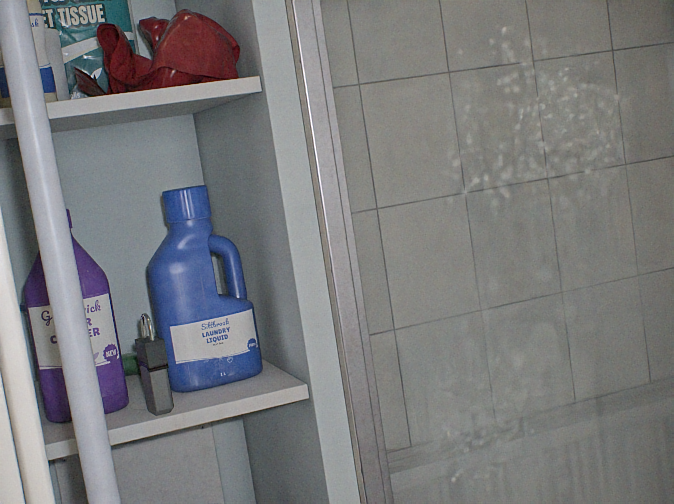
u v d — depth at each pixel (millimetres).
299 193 1201
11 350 488
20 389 490
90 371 725
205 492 1589
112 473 736
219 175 1462
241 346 1291
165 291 1257
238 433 1606
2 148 1461
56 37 1266
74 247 1209
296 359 1259
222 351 1280
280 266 1252
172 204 1267
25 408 492
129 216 1528
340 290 1227
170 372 1276
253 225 1337
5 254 485
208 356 1273
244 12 1204
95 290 1210
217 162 1460
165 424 1173
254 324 1309
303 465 1316
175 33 1164
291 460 1369
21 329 490
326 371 1225
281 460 1420
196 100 1176
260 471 1553
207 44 1188
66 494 1516
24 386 491
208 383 1275
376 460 1257
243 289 1316
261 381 1278
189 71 1164
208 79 1274
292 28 1186
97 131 1505
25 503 498
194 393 1267
